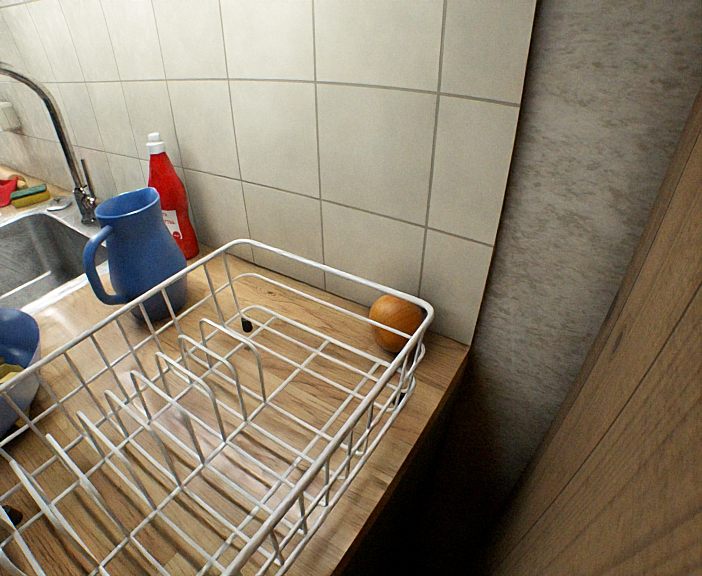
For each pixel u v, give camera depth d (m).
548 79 0.306
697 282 0.163
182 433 0.391
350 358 0.488
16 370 0.408
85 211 0.792
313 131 0.459
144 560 0.284
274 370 0.470
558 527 0.241
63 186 1.000
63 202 0.898
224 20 0.436
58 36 0.644
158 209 0.480
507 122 0.338
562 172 0.342
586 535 0.183
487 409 0.555
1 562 0.202
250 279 0.627
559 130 0.324
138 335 0.514
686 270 0.183
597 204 0.338
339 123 0.434
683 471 0.118
